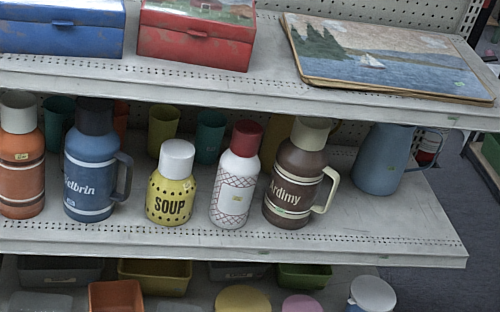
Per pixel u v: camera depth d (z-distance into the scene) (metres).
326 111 1.148
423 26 1.506
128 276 1.571
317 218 1.417
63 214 1.268
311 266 1.829
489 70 1.386
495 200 3.312
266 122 1.613
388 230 1.433
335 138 1.678
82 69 1.050
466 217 3.140
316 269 1.823
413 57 1.320
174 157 1.214
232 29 1.100
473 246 2.966
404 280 2.688
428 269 2.774
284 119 1.425
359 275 1.842
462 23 1.503
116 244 1.241
